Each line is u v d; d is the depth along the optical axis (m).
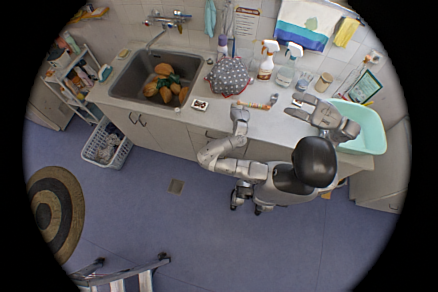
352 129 0.461
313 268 1.381
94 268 1.135
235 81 0.909
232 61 0.930
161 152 1.844
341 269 1.359
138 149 1.860
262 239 1.496
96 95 1.032
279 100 0.999
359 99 0.947
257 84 1.050
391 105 1.066
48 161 1.803
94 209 1.597
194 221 1.564
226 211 1.598
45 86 1.539
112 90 1.056
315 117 0.494
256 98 1.005
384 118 1.200
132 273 1.007
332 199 1.626
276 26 0.826
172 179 1.725
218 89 0.944
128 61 1.152
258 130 0.917
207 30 0.969
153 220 1.566
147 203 1.629
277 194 0.588
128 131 1.431
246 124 0.638
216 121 0.942
